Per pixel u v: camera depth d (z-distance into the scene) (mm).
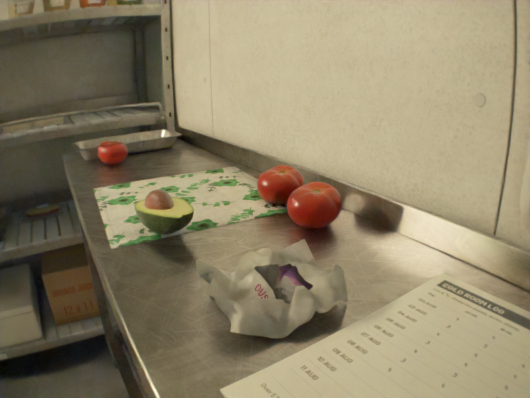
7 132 1113
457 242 473
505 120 408
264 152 895
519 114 390
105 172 916
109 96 1621
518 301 377
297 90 743
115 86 1622
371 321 360
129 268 467
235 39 909
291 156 805
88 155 1027
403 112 539
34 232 1295
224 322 368
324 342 334
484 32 401
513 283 410
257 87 866
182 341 340
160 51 1419
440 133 493
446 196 505
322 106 690
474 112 442
